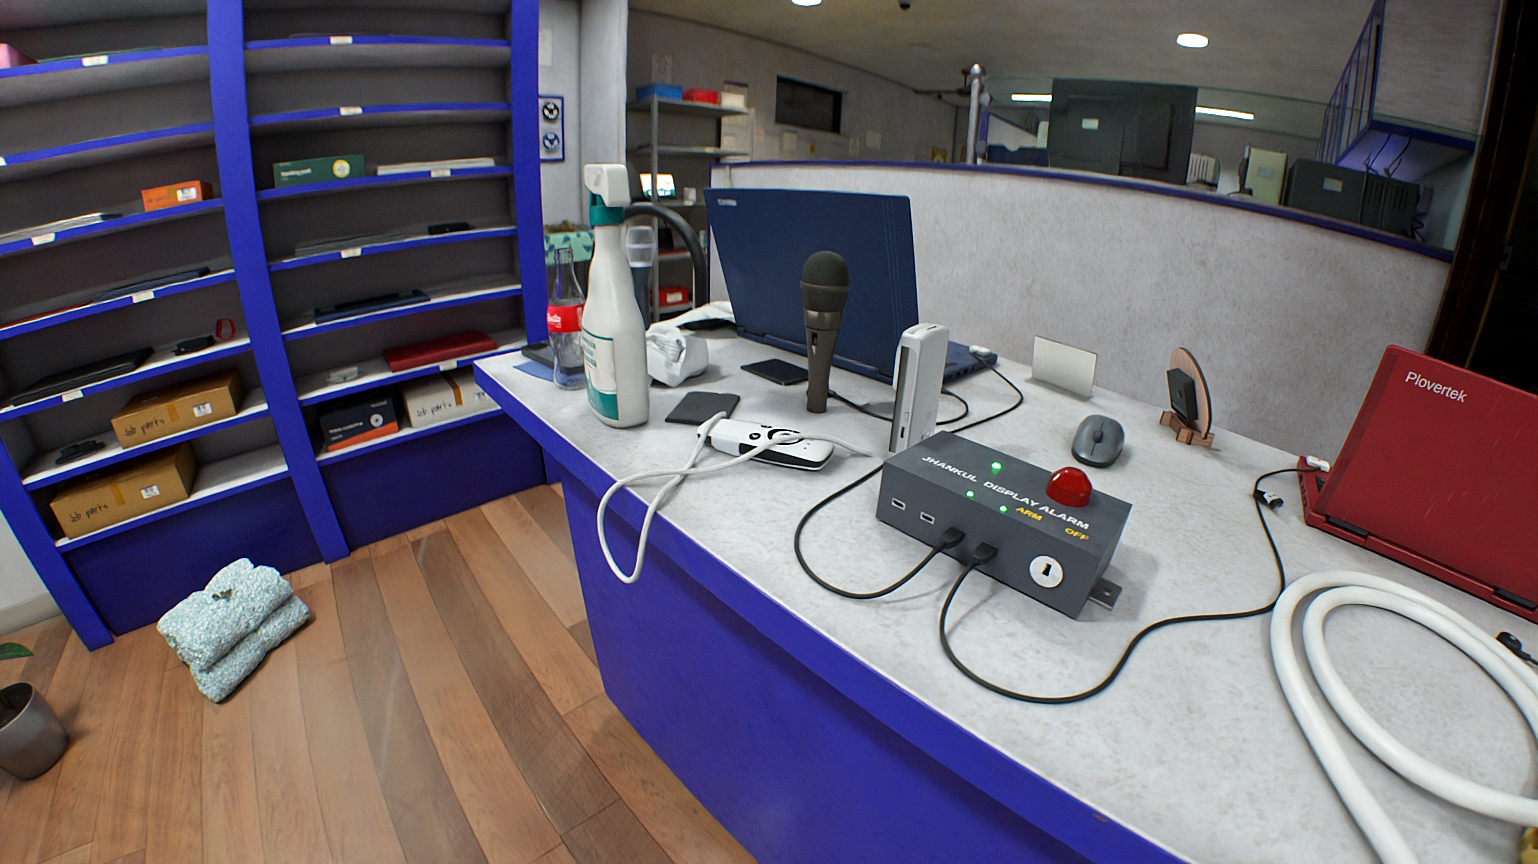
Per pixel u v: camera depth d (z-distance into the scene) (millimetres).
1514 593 259
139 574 994
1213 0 2099
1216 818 185
